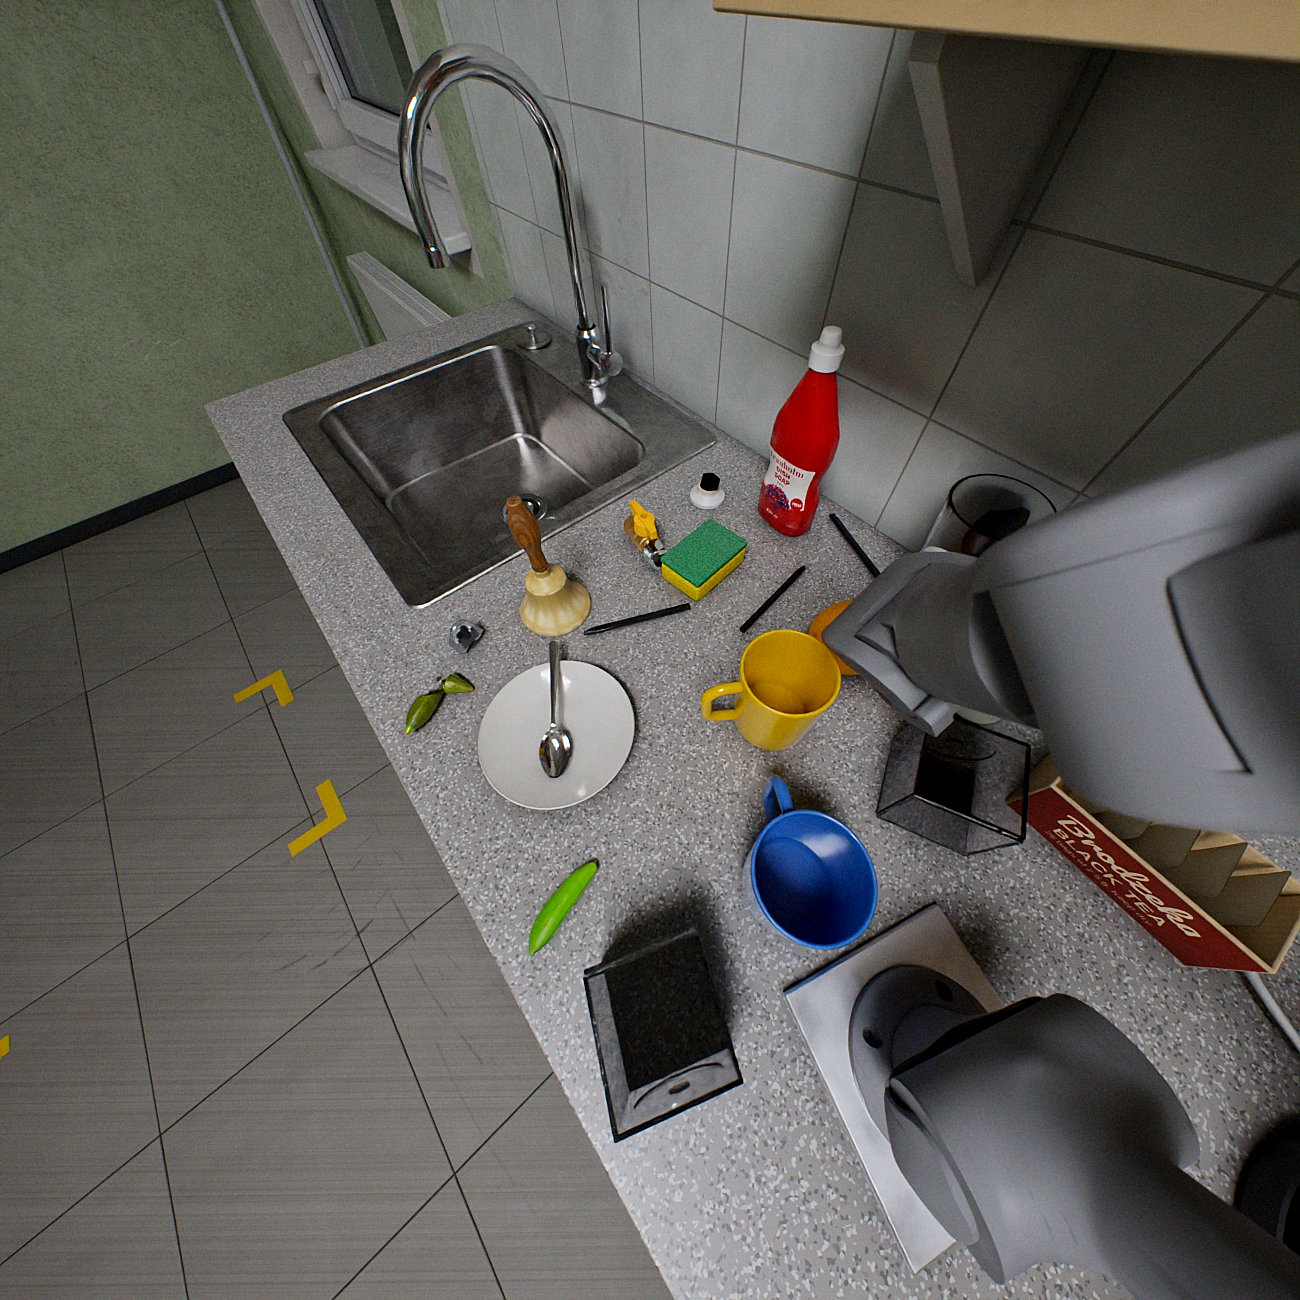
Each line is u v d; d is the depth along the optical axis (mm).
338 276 1872
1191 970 337
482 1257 853
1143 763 94
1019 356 375
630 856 385
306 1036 1028
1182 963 339
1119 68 265
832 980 331
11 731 1436
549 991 338
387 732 448
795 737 397
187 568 1791
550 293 851
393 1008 1052
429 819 404
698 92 451
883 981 321
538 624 501
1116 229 299
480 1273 843
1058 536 97
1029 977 337
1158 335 311
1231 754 83
